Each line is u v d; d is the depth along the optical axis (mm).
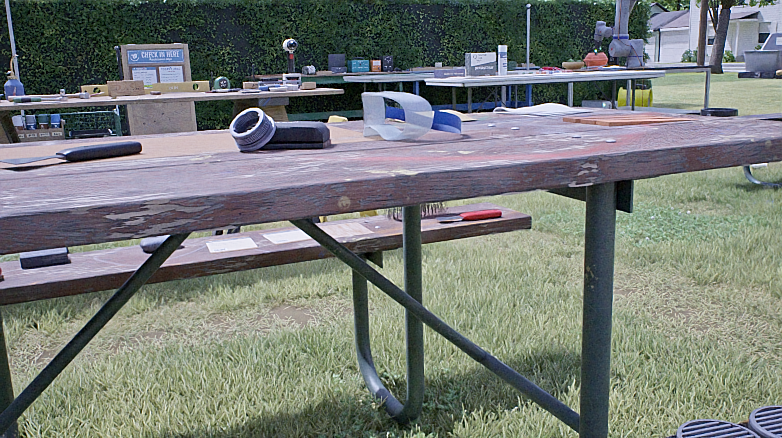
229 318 2504
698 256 2929
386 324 2343
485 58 5382
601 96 11341
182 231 705
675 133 1110
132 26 8309
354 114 9448
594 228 977
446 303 2547
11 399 1606
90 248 3388
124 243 3500
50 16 7978
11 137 3148
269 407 1774
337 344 2138
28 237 650
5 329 2391
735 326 2290
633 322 2331
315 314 2550
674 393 1815
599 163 905
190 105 6484
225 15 8779
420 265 1582
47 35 7960
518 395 1783
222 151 1055
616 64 7599
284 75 3608
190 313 2556
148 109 6367
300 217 754
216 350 2121
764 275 2769
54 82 8116
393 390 1945
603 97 11348
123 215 680
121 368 2030
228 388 1911
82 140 1315
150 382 1925
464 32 10165
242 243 1764
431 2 9856
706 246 3079
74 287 1519
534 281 2708
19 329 2406
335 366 2010
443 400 1786
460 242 3262
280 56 9119
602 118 1337
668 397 1790
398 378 1959
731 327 2283
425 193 810
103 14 8157
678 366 1923
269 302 2663
